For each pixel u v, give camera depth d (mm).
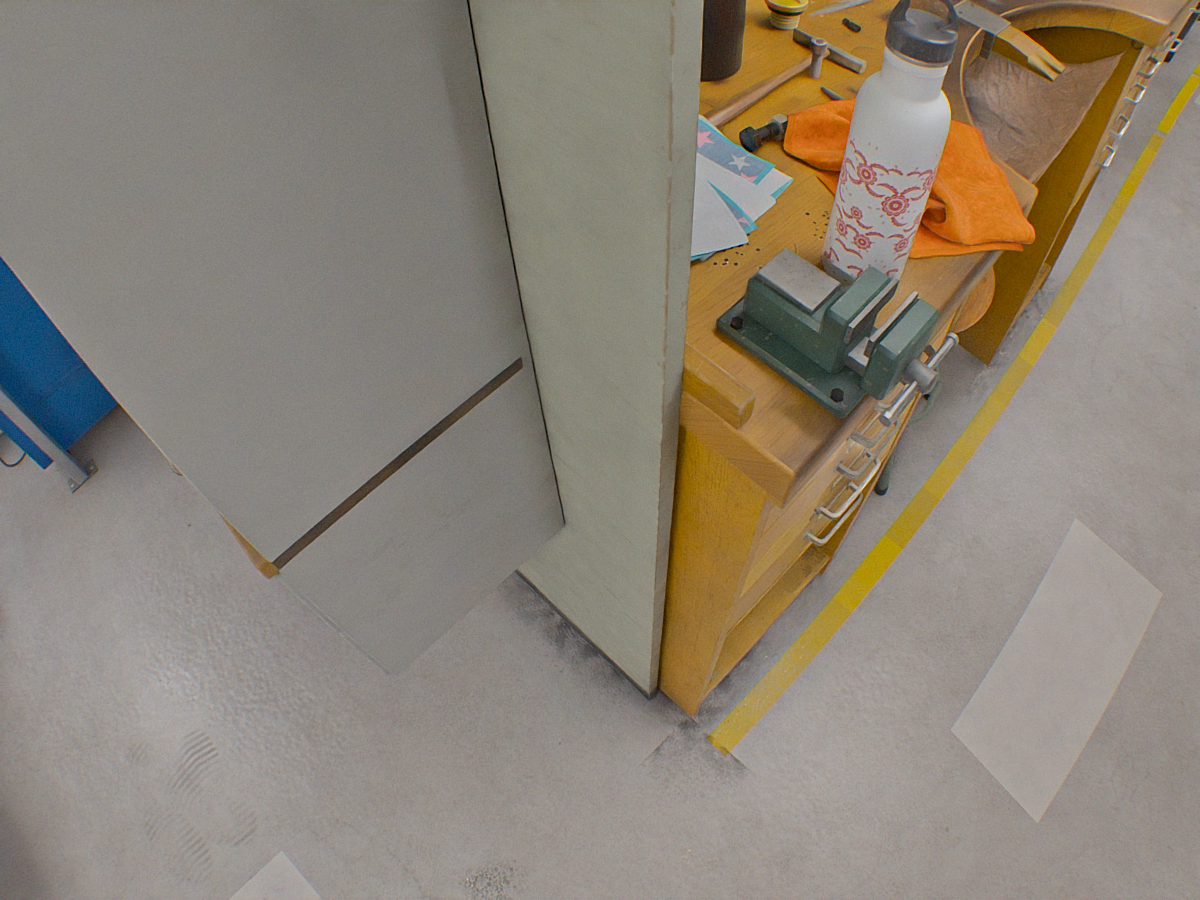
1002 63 1001
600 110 373
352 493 590
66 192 277
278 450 497
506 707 1375
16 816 1224
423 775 1307
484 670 1415
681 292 456
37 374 1468
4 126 237
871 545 1514
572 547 1013
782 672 1387
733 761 1303
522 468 781
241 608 1489
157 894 1154
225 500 482
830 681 1371
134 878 1168
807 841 1212
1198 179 2155
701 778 1290
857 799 1246
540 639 1445
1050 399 1680
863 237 537
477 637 1450
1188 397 1663
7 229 262
